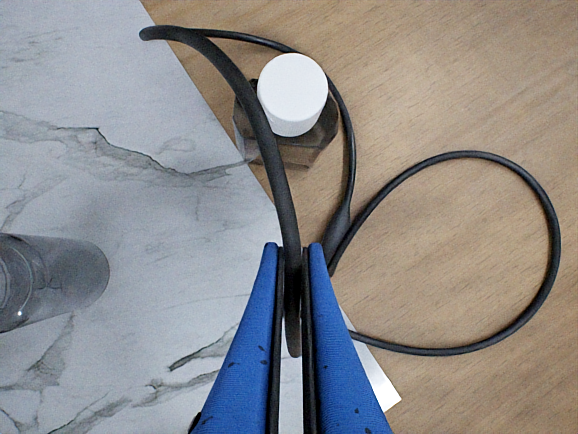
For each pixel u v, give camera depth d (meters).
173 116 0.232
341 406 0.063
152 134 0.230
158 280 0.224
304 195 0.235
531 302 0.240
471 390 0.233
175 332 0.223
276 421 0.063
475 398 0.233
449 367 0.234
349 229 0.225
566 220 0.245
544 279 0.242
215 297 0.226
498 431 0.233
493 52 0.250
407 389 0.231
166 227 0.227
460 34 0.249
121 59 0.232
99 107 0.229
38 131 0.226
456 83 0.247
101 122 0.229
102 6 0.234
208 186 0.230
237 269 0.228
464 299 0.237
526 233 0.243
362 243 0.235
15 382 0.215
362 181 0.238
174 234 0.227
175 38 0.119
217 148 0.232
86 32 0.232
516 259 0.241
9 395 0.215
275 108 0.152
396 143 0.241
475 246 0.240
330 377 0.068
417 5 0.249
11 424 0.214
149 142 0.230
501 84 0.249
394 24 0.247
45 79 0.228
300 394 0.225
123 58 0.232
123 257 0.224
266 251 0.101
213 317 0.225
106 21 0.233
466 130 0.245
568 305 0.241
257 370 0.069
